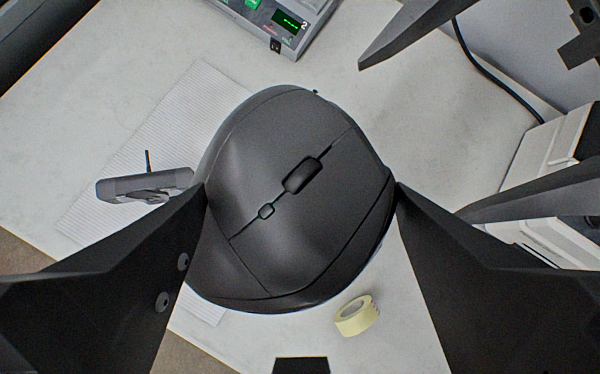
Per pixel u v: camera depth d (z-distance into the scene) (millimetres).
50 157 382
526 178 430
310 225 112
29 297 54
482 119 499
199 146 410
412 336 414
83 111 398
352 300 407
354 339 401
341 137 126
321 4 434
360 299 393
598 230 358
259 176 119
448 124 486
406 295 423
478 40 526
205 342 372
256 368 375
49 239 365
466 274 83
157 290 93
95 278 68
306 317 396
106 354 74
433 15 122
